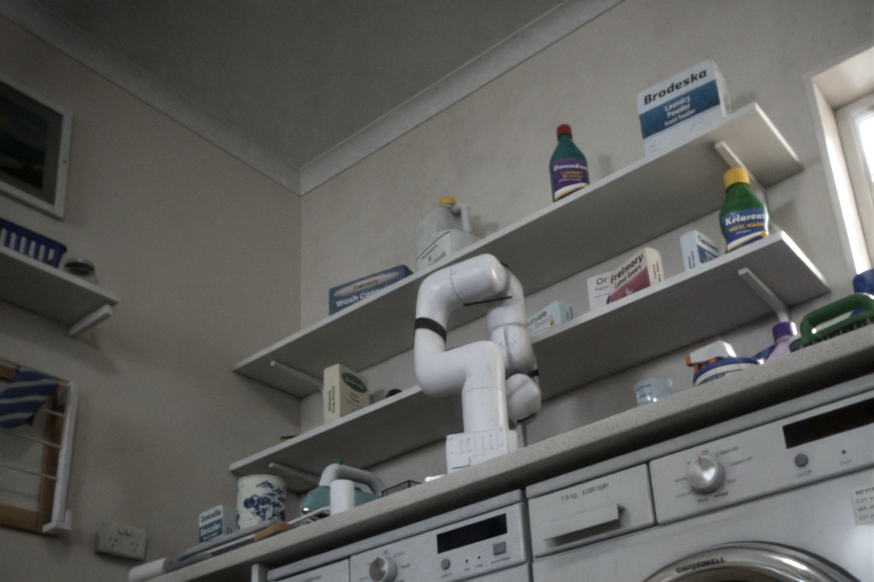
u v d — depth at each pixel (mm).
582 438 1481
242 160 3030
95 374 2399
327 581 1778
